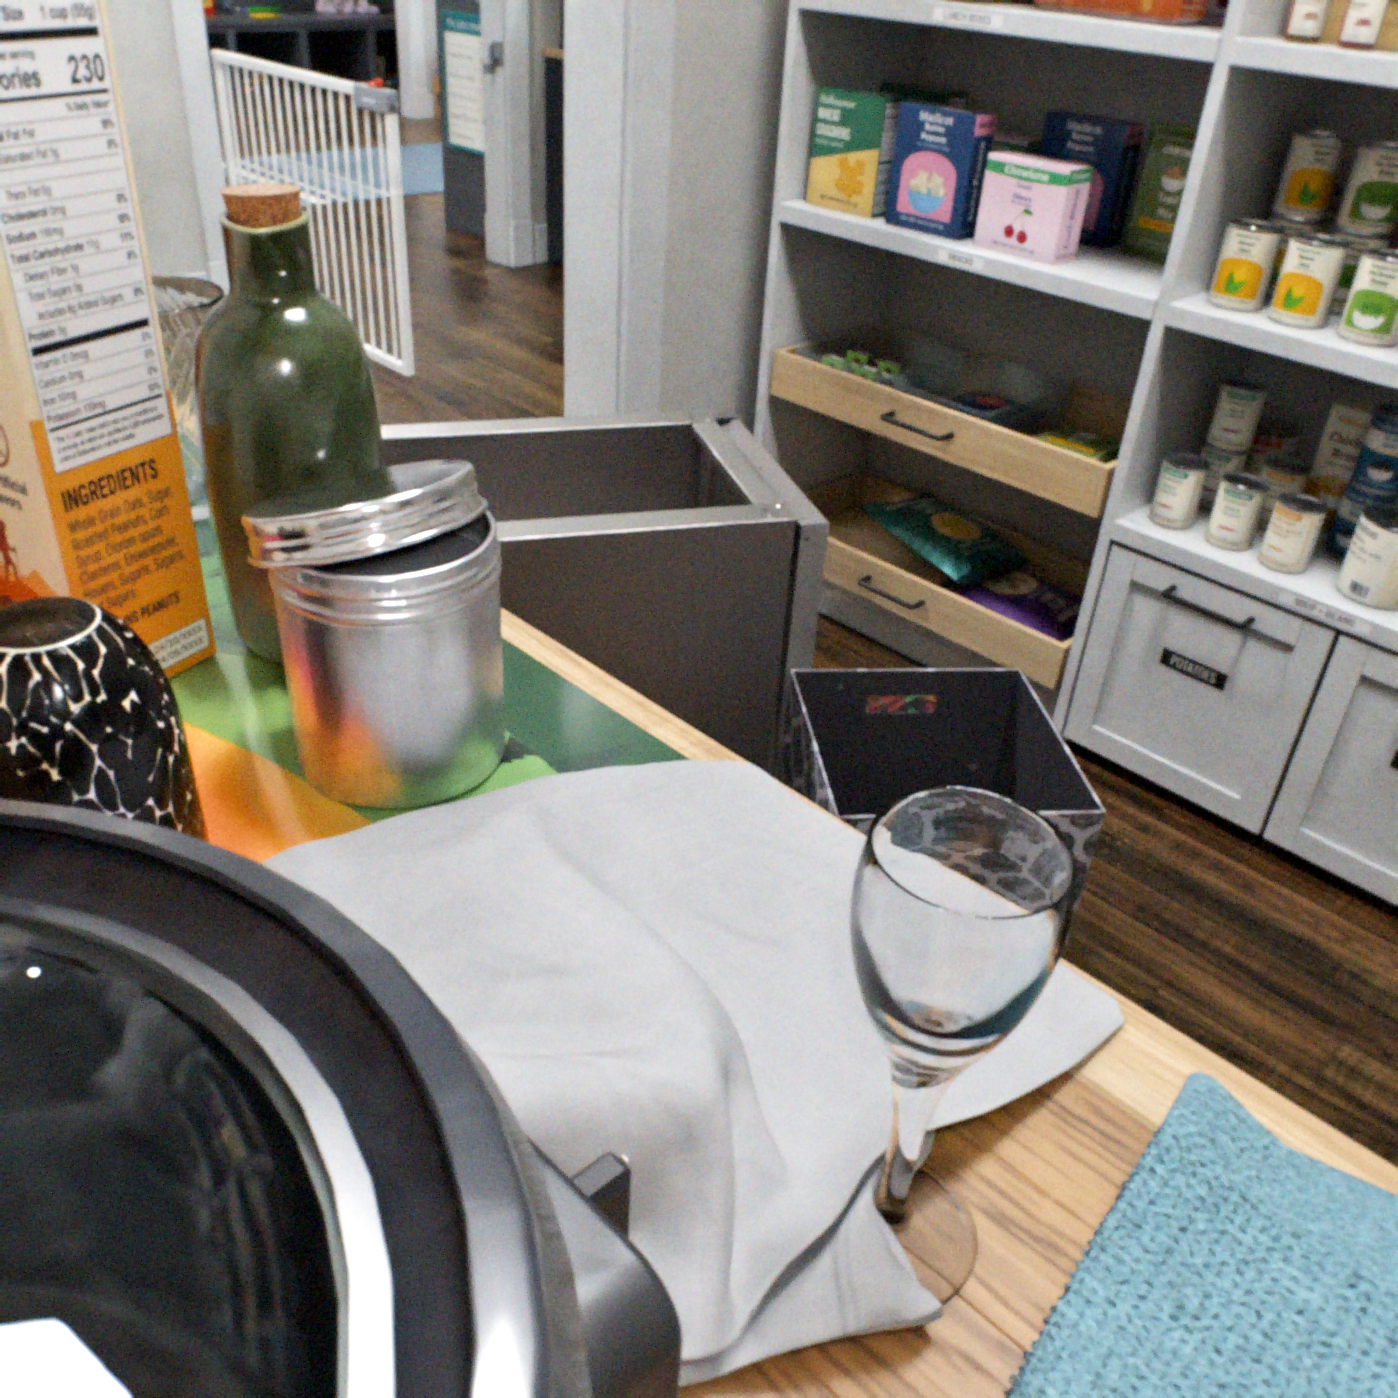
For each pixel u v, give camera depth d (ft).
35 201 1.385
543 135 15.241
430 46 25.147
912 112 6.519
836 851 1.541
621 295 7.344
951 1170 1.168
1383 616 5.637
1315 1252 1.038
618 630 5.258
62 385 1.487
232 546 1.705
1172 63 6.503
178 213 12.597
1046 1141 1.203
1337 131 6.057
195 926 0.722
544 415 11.263
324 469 1.648
